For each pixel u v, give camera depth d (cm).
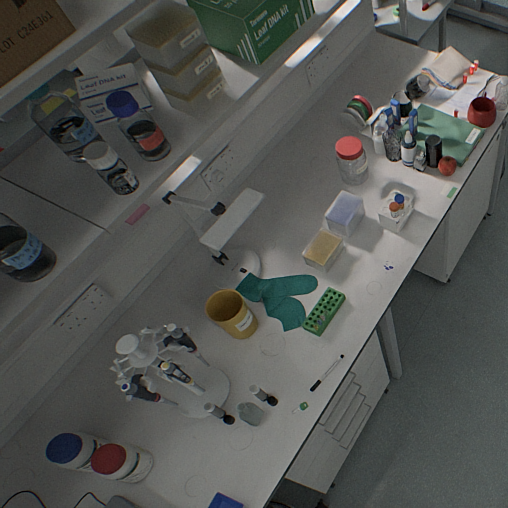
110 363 140.3
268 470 127.9
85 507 122.5
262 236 162.3
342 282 155.0
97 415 133.3
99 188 100.9
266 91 162.6
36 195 100.4
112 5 82.1
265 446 130.7
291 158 178.8
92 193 100.2
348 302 151.7
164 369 103.3
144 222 137.1
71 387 136.7
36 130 105.4
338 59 195.2
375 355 181.8
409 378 234.2
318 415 135.0
